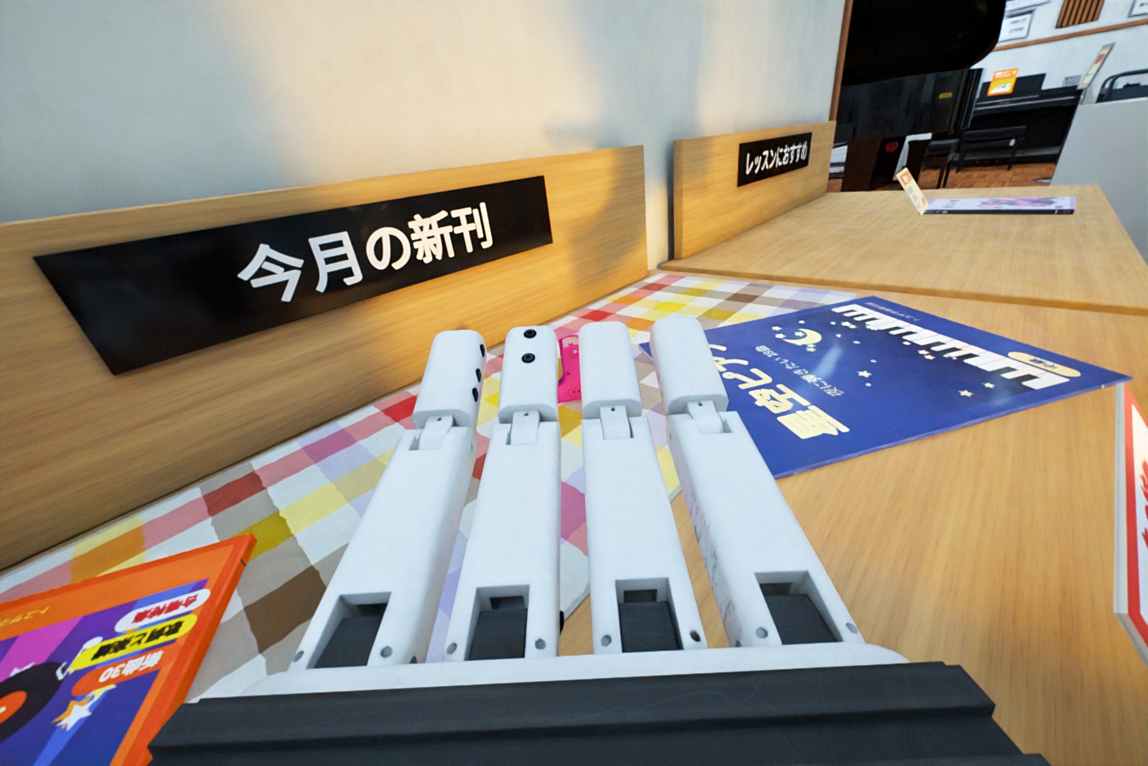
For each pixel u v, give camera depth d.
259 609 0.228
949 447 0.278
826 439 0.292
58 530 0.290
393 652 0.055
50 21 0.260
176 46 0.299
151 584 0.239
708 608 0.201
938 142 4.450
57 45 0.264
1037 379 0.327
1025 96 5.390
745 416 0.325
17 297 0.255
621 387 0.099
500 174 0.473
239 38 0.321
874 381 0.349
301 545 0.265
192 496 0.322
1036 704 0.156
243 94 0.330
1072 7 5.073
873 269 0.620
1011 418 0.297
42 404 0.272
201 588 0.232
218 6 0.309
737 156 0.854
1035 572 0.199
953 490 0.247
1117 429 0.145
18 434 0.268
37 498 0.280
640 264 0.703
